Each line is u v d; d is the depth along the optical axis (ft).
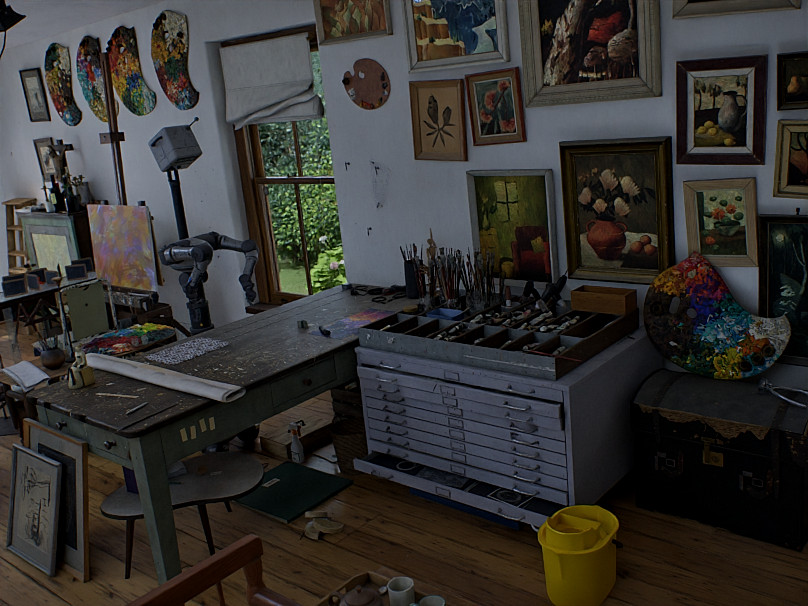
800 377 11.636
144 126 20.744
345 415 15.690
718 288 11.779
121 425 10.435
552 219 13.478
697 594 9.899
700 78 11.412
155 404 11.066
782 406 10.522
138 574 11.567
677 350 11.933
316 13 15.721
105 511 11.355
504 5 13.114
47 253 23.413
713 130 11.503
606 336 11.741
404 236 15.907
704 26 11.272
